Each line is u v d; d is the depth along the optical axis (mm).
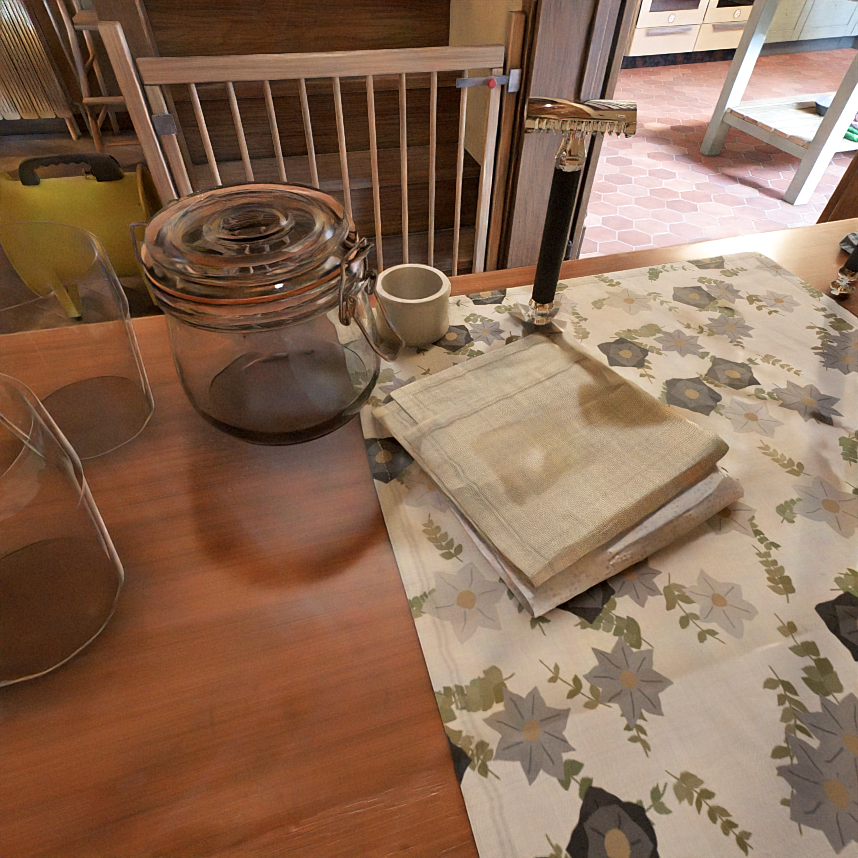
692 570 230
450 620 213
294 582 224
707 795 175
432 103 1367
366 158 1769
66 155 1614
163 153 1298
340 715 190
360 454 274
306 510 250
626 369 324
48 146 2908
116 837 166
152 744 183
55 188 1634
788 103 2835
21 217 1595
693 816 171
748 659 205
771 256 423
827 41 4596
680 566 232
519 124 1432
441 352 333
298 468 267
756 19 2560
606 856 164
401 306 313
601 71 1378
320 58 1232
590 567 223
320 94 1667
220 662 202
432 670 200
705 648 207
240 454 273
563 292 383
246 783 176
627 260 417
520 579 220
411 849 165
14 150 2854
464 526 243
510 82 1358
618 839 167
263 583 224
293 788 175
